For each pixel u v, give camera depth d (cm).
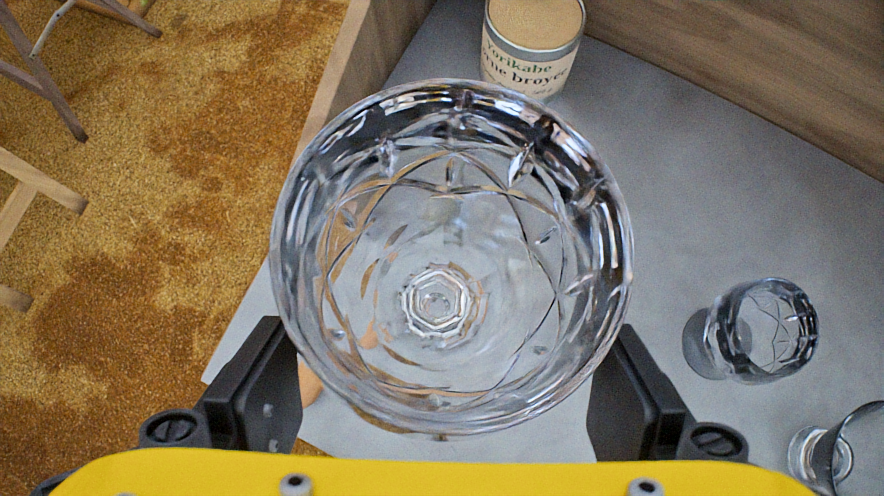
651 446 9.7
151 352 129.4
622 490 5.9
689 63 54.1
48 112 149.0
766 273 50.5
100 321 131.7
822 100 48.3
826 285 50.0
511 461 46.7
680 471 6.1
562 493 5.9
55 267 135.8
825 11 39.6
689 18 48.6
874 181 52.9
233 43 152.7
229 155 143.0
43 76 121.6
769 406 47.1
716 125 54.9
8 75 132.8
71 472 8.4
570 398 48.0
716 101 55.6
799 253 51.0
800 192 52.7
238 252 135.8
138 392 126.8
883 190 52.6
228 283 133.7
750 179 53.2
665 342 49.1
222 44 152.7
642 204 52.7
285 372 12.5
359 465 6.3
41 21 158.8
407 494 5.8
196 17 155.9
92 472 5.9
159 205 139.7
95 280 134.6
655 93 55.9
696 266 50.9
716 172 53.5
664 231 51.9
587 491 5.9
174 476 5.9
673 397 9.7
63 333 130.9
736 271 50.7
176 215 138.8
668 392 9.9
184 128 145.6
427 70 57.0
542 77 49.8
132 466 6.0
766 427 46.6
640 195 52.9
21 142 146.6
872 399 46.8
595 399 13.1
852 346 48.3
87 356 129.3
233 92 148.1
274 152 142.8
